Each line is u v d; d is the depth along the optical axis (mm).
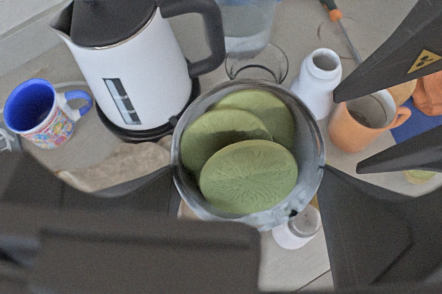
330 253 131
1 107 564
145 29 346
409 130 505
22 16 528
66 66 588
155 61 389
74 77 577
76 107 553
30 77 585
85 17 339
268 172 147
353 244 103
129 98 417
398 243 71
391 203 77
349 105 501
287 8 613
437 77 516
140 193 104
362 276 93
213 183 147
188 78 494
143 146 495
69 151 522
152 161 467
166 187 133
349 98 155
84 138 529
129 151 501
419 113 516
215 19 390
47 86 475
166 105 463
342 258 114
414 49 124
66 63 591
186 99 503
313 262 440
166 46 396
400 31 119
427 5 108
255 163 143
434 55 130
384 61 128
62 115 481
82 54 351
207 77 561
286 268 439
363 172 140
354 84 143
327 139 508
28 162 52
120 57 352
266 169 146
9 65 580
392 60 129
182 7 363
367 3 613
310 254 444
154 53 379
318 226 354
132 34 336
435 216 57
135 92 410
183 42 592
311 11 608
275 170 147
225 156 138
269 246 452
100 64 358
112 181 445
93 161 513
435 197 57
